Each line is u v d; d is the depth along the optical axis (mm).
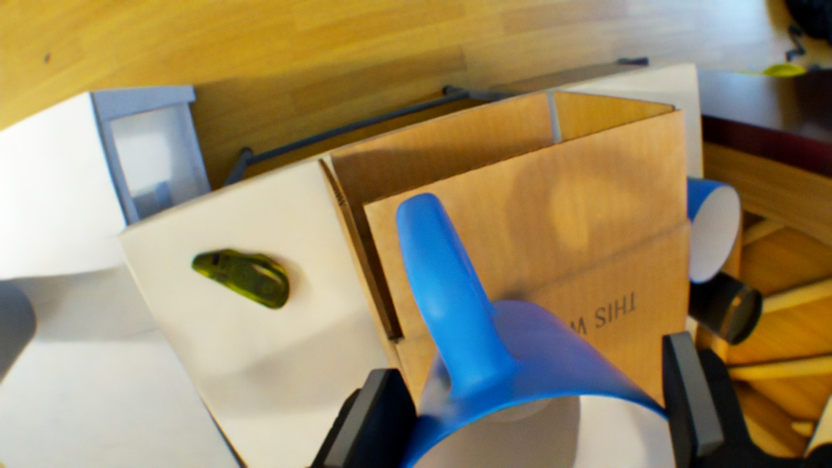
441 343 115
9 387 431
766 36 1326
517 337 143
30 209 384
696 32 1230
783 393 499
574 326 256
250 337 374
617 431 153
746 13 1264
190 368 367
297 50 960
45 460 478
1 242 380
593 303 254
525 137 376
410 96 1070
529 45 1104
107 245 427
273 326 376
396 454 116
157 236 323
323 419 423
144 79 877
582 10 1107
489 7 1042
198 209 327
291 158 1041
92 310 442
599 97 306
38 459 474
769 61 1369
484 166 208
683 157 238
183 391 508
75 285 427
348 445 100
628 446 143
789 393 486
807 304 435
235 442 405
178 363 495
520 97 383
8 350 346
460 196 208
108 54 828
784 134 361
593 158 221
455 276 113
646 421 126
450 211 209
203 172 877
